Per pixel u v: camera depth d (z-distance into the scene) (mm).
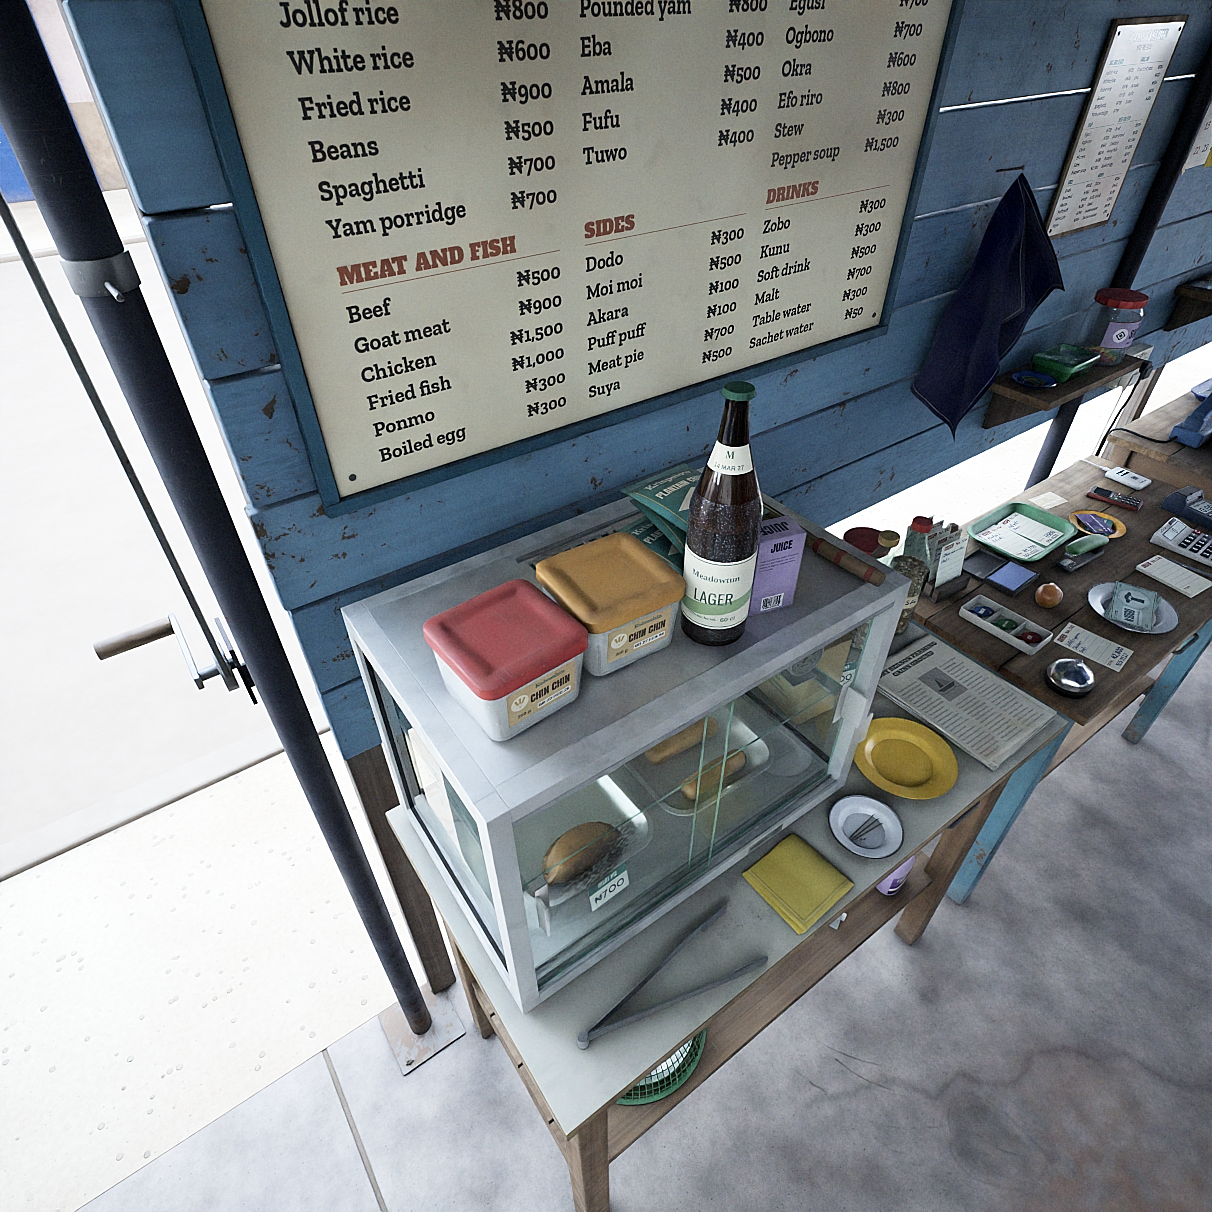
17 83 529
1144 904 1866
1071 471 2037
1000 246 1307
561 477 1070
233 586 826
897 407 1491
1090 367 1641
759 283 1075
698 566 761
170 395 693
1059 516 1865
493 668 679
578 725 739
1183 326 2159
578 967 943
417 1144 1497
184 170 637
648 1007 938
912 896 1596
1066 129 1334
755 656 812
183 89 609
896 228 1185
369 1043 1643
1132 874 1930
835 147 1024
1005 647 1498
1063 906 1865
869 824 1135
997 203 1328
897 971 1747
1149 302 1930
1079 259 1605
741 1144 1489
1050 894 1890
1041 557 1695
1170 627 1513
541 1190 1437
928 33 1014
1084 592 1631
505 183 787
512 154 775
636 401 1057
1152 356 2142
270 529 853
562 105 779
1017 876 1930
